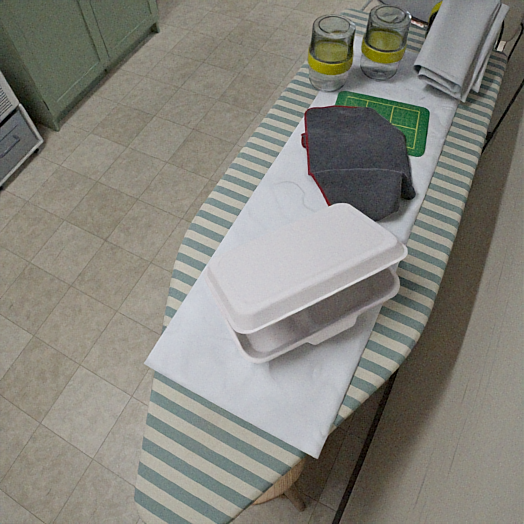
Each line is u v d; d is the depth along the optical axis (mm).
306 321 577
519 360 485
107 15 2008
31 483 1291
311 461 1305
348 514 1066
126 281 1636
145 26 2272
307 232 572
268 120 802
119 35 2138
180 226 1751
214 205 709
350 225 562
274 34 2379
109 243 1723
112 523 1233
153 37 2409
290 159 749
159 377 573
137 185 1865
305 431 530
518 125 1032
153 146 1977
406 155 724
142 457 525
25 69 1733
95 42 2002
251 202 706
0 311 1589
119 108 2117
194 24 2458
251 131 2001
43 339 1529
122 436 1358
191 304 621
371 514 840
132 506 1255
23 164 1958
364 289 621
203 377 568
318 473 1287
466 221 1245
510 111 1223
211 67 2248
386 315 605
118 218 1782
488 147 1357
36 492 1278
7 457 1330
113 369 1469
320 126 776
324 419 536
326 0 2545
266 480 507
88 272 1661
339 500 1247
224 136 1991
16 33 1610
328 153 727
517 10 1110
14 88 1911
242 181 732
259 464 515
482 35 774
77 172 1917
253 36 2376
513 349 517
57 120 2073
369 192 676
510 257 685
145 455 524
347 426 1353
